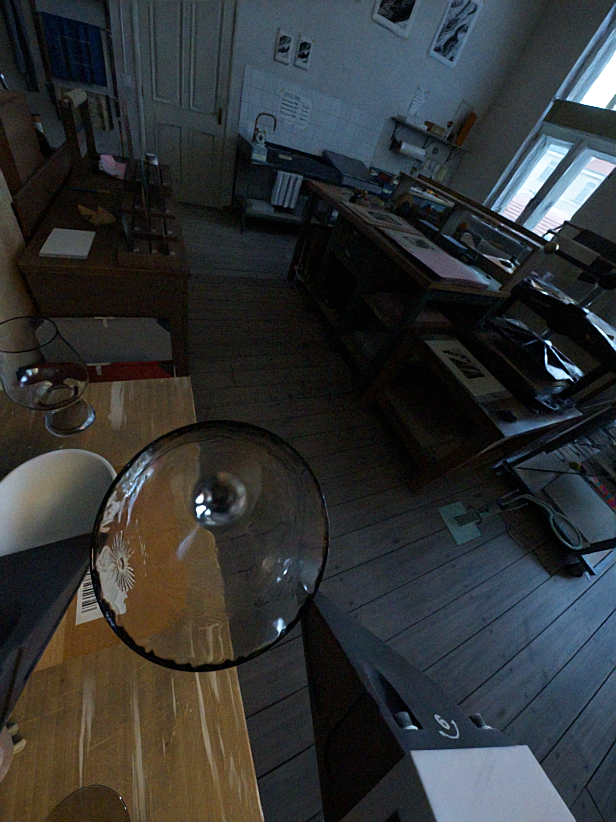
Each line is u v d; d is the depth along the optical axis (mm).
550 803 53
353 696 71
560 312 1181
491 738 65
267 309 2397
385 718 61
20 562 67
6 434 381
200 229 3158
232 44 2583
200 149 3198
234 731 259
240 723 263
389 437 1787
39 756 217
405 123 3404
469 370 1303
